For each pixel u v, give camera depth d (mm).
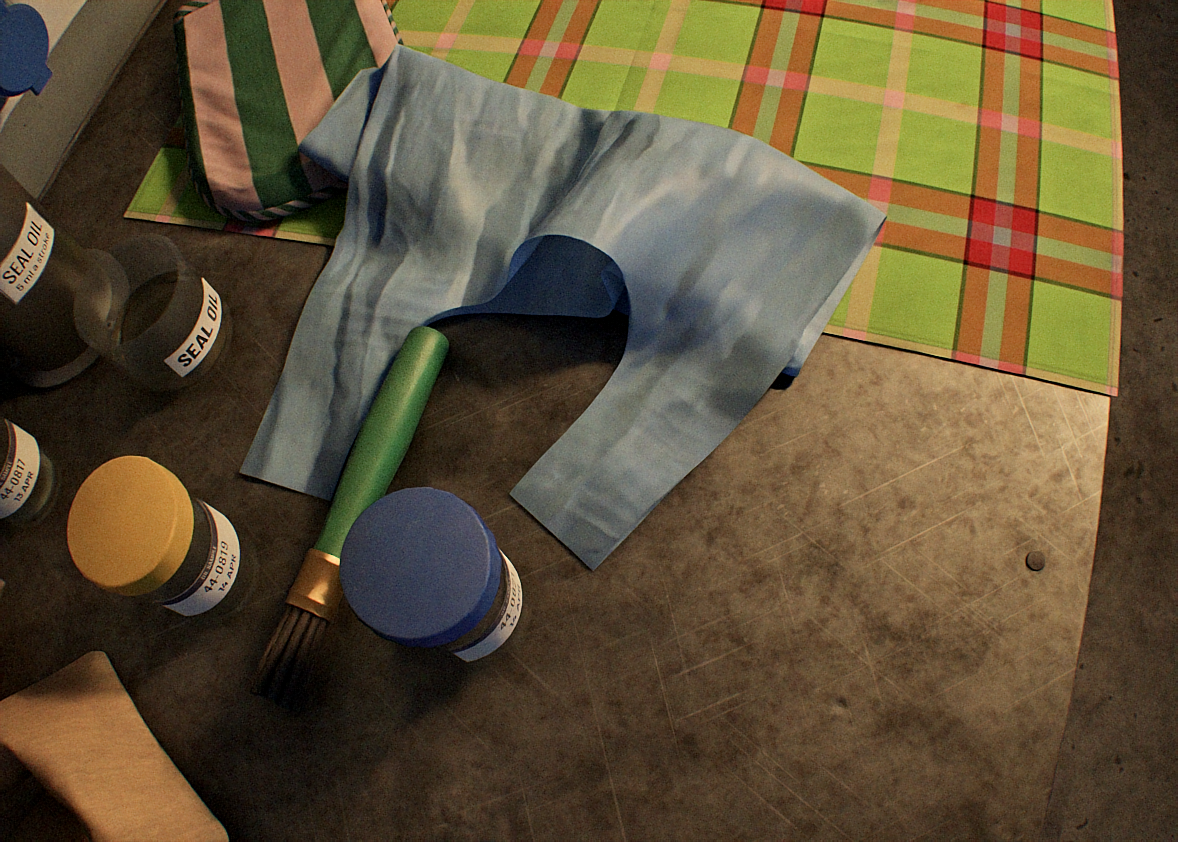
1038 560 438
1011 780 402
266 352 540
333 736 453
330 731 454
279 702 436
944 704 421
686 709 437
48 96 598
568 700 446
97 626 490
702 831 415
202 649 478
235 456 517
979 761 408
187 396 536
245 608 483
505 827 427
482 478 493
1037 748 406
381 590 380
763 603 451
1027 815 395
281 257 563
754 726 430
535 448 496
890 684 428
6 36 455
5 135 568
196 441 524
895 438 472
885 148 535
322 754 450
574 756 436
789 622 446
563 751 437
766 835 410
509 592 416
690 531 469
